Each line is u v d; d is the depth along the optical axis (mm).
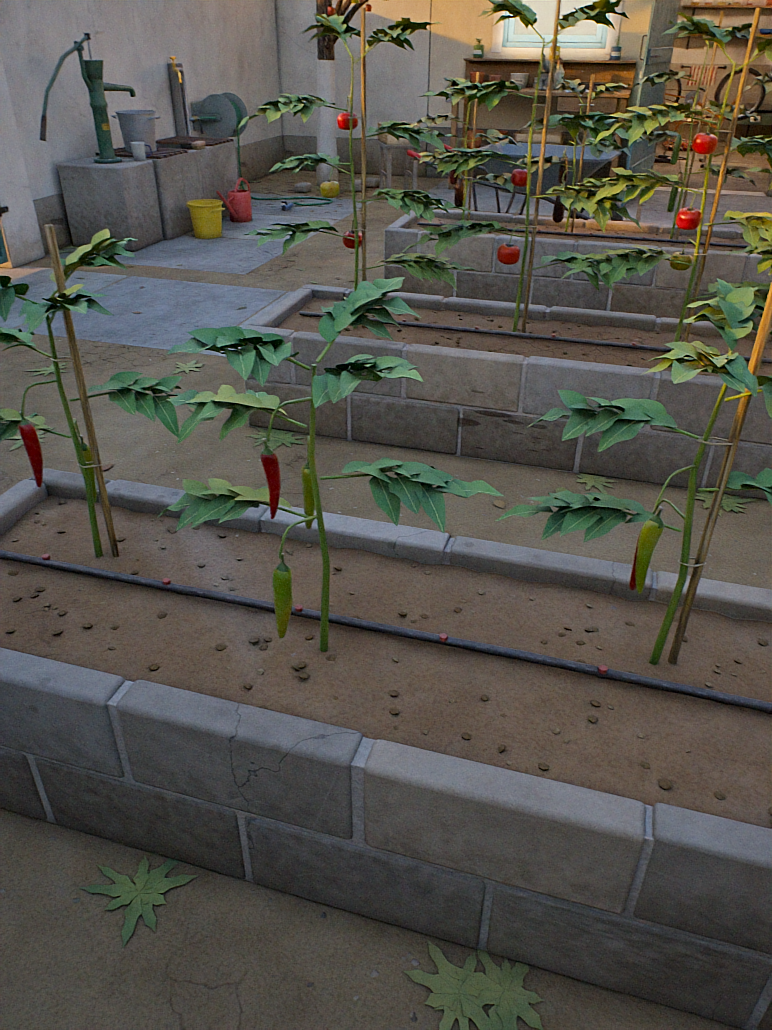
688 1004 1107
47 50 4647
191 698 1159
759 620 1379
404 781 1043
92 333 3625
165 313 3890
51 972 1167
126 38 5315
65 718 1197
